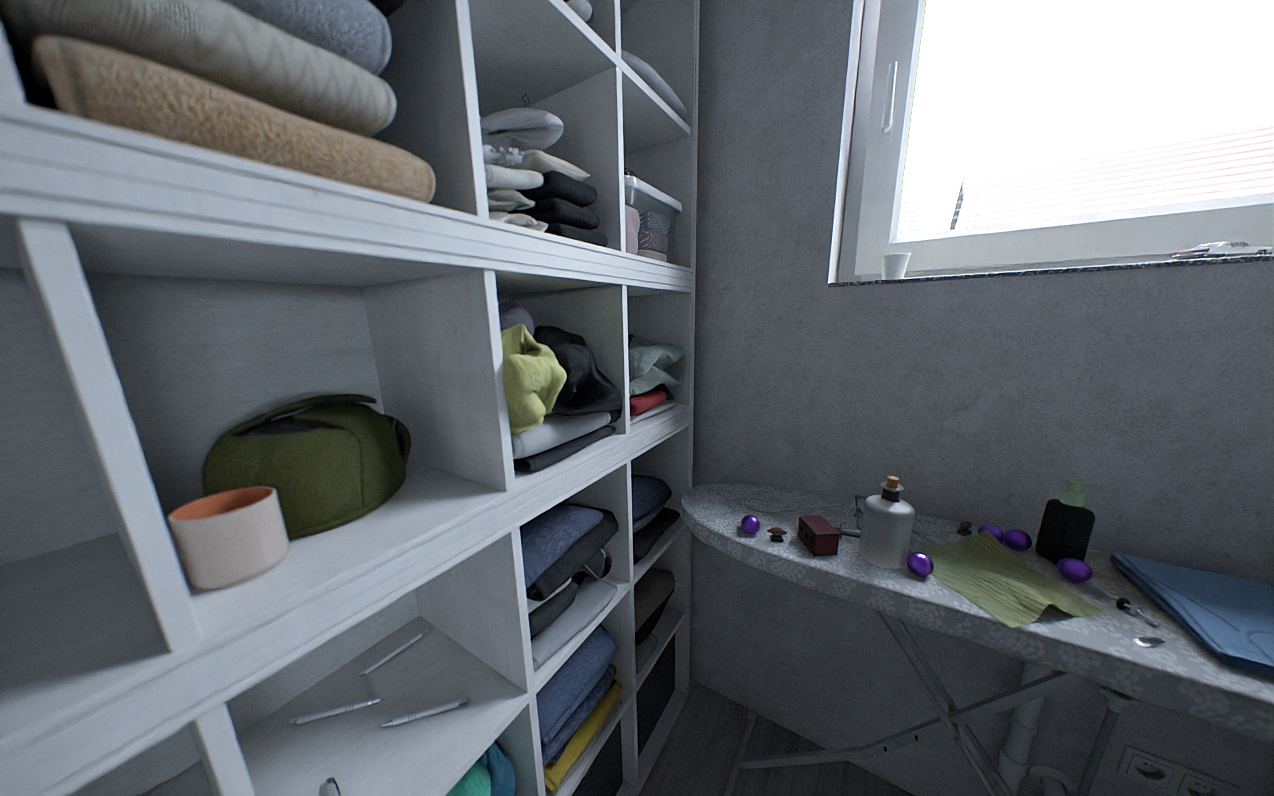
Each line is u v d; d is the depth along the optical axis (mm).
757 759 1153
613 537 971
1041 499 846
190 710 322
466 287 551
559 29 627
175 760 573
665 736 1279
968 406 882
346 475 497
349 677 729
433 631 833
